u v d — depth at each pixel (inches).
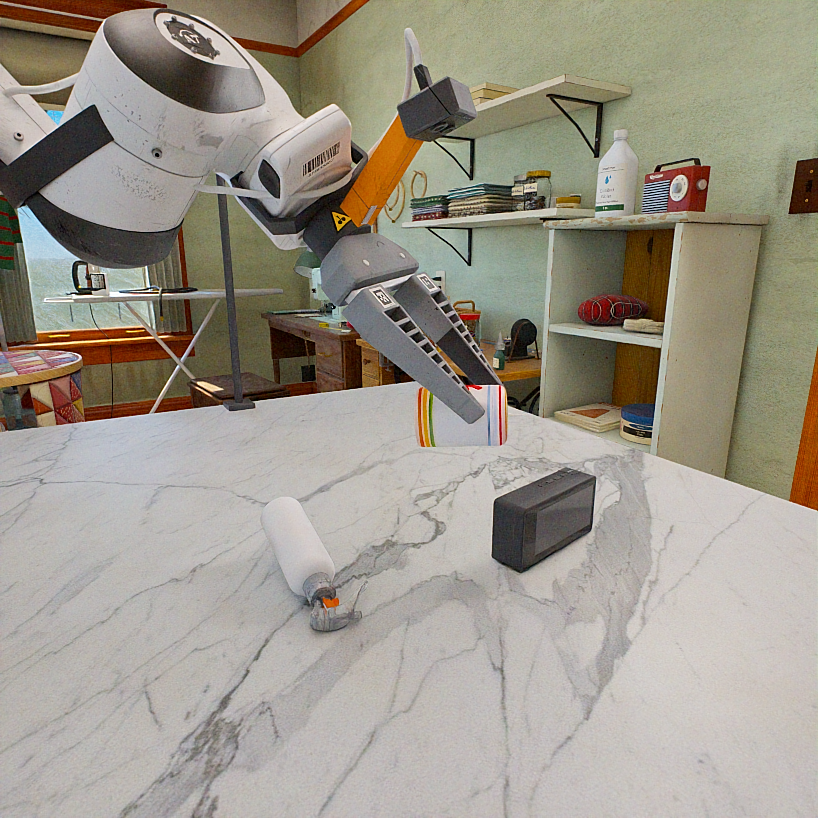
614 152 56.82
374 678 18.95
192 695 18.24
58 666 19.55
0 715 17.47
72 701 18.01
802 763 15.74
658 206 53.23
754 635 21.03
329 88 129.68
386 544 27.73
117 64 13.74
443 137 86.75
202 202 138.27
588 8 68.23
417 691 18.38
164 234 17.25
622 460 38.93
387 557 26.53
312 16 132.15
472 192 76.11
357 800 14.71
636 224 51.70
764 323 55.92
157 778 15.35
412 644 20.60
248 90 15.91
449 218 80.34
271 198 16.86
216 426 46.97
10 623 21.85
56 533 28.93
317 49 132.24
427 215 86.69
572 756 15.98
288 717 17.36
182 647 20.48
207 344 146.24
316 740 16.54
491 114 73.64
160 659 19.88
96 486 34.81
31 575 25.13
